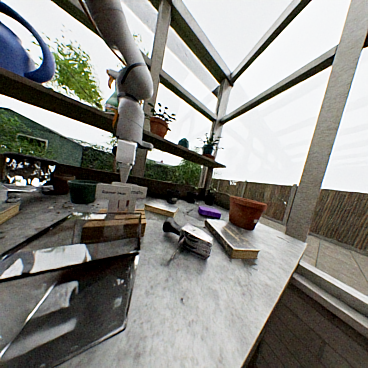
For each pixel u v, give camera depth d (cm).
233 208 36.2
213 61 71.9
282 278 15.5
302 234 35.7
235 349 7.6
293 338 33.0
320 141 35.1
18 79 21.3
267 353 37.9
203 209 38.2
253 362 34.7
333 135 32.9
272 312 11.2
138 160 56.3
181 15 54.6
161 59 53.9
